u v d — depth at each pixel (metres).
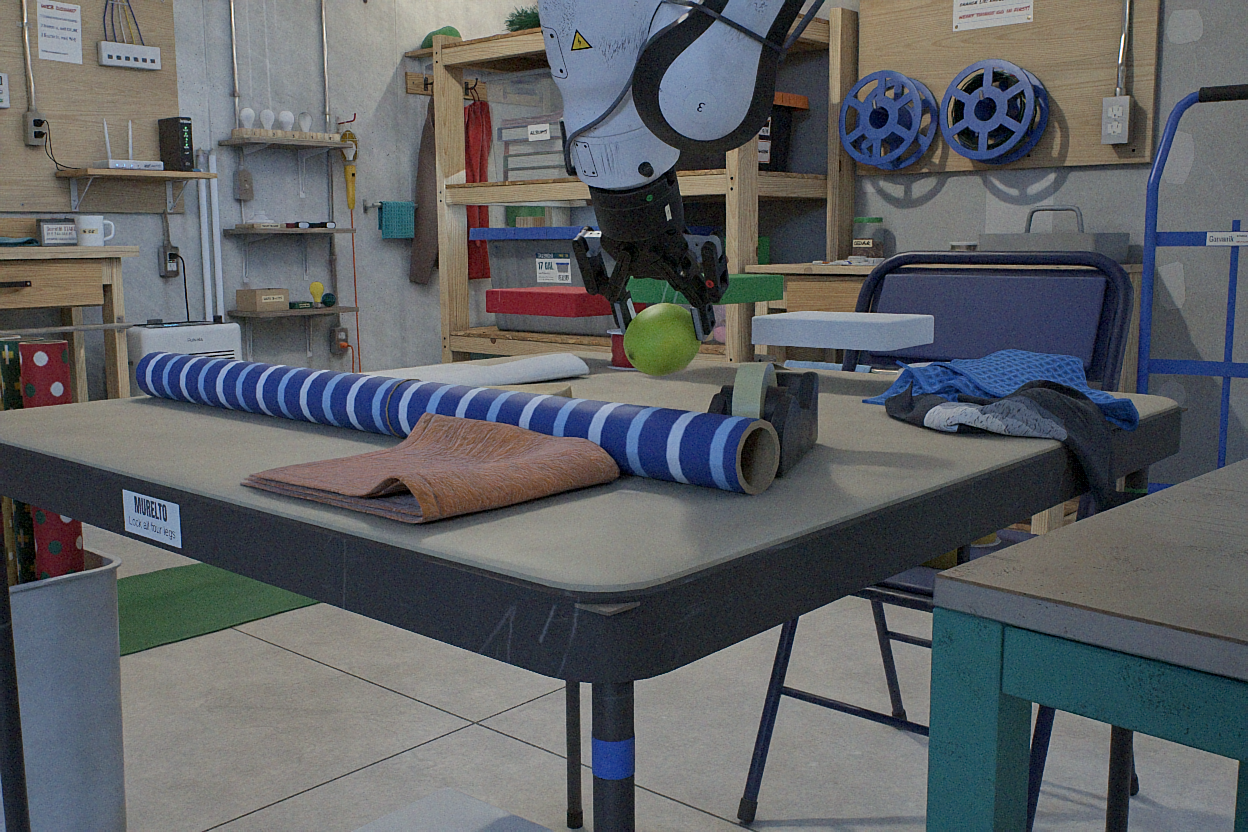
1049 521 2.599
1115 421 1.032
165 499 0.815
